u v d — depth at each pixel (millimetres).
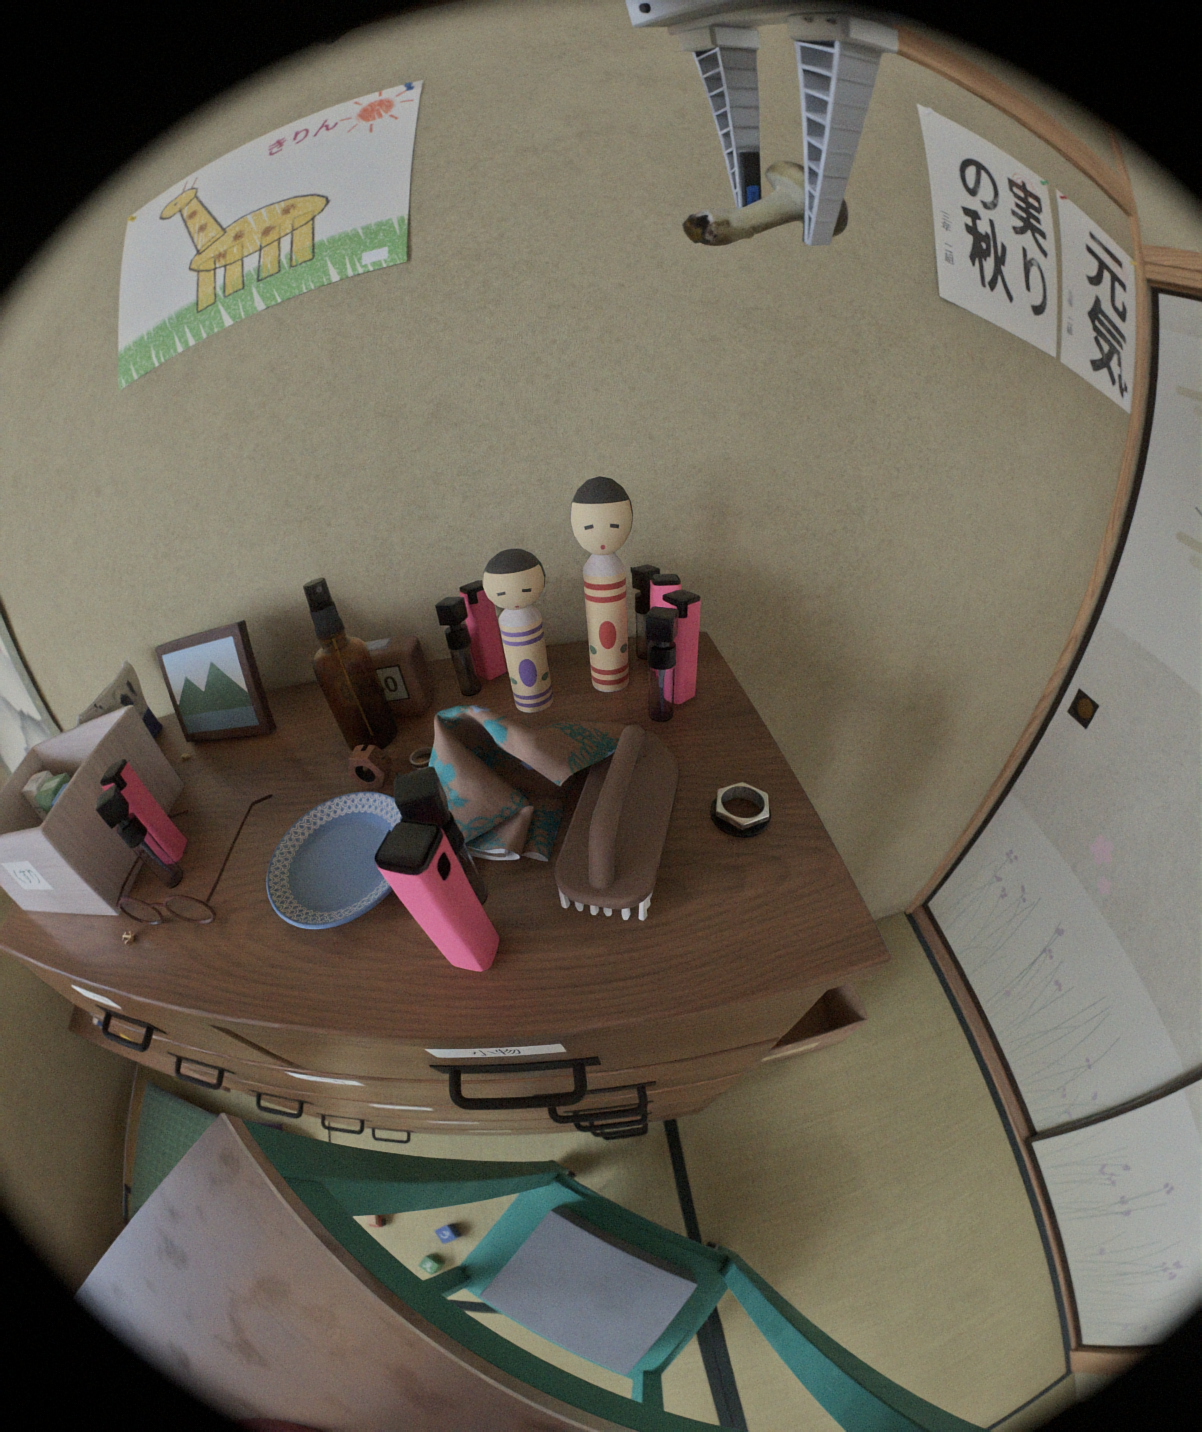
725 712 409
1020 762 868
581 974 229
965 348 320
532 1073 288
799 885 270
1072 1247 313
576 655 494
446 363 304
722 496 439
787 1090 913
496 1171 390
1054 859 767
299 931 235
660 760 313
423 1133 740
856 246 247
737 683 447
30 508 174
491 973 227
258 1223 78
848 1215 638
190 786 336
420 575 439
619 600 380
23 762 204
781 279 281
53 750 238
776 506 452
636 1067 322
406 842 172
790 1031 1030
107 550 283
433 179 160
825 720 676
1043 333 281
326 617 295
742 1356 374
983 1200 569
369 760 317
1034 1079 712
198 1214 66
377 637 474
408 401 319
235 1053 253
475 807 274
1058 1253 339
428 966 228
